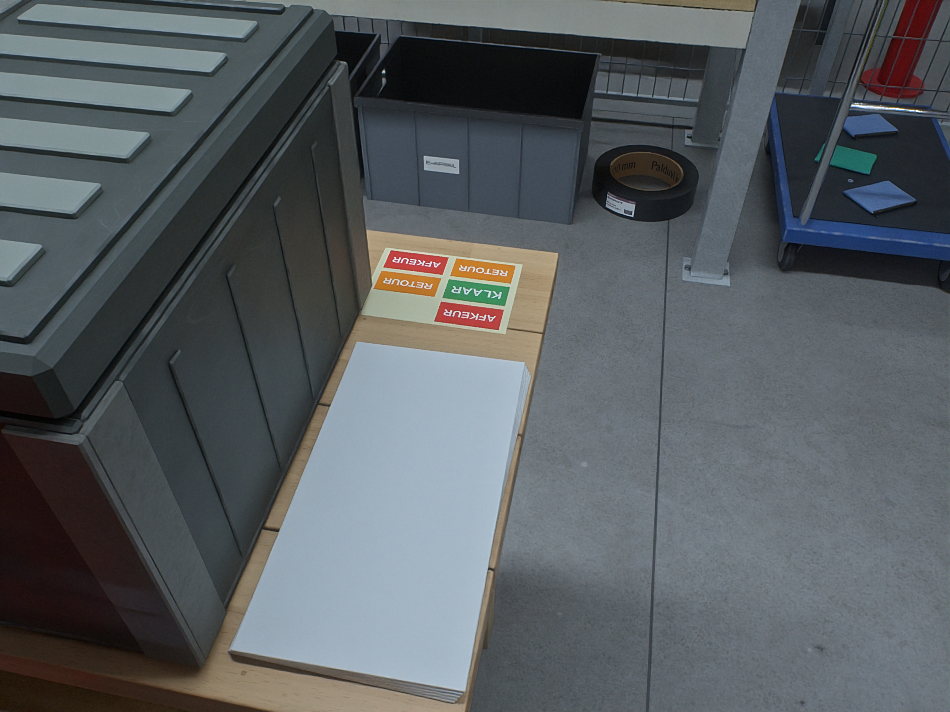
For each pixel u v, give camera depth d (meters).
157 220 0.403
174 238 0.415
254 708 0.509
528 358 0.735
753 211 2.274
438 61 2.395
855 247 1.933
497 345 0.747
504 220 2.241
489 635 1.333
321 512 0.596
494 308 0.784
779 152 2.186
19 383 0.335
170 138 0.448
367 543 0.577
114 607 0.481
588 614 1.390
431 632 0.528
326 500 0.604
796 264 2.098
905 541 1.495
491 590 0.579
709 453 1.645
